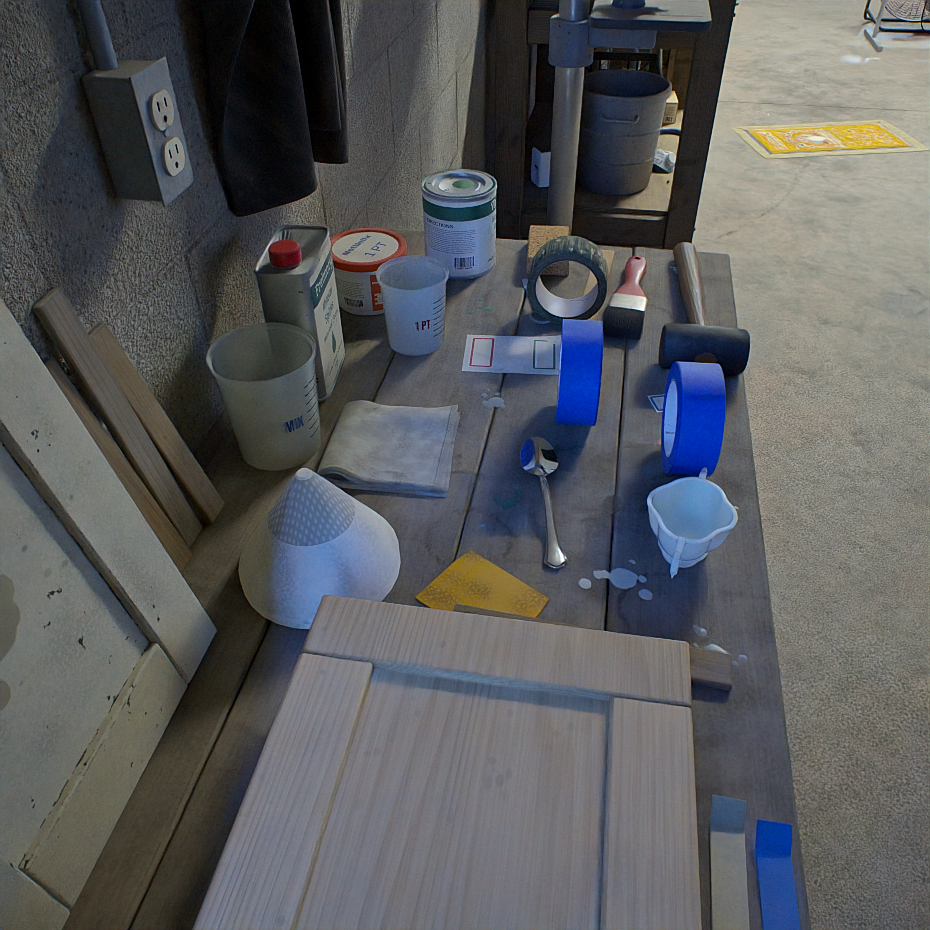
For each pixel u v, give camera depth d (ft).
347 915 1.563
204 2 2.558
